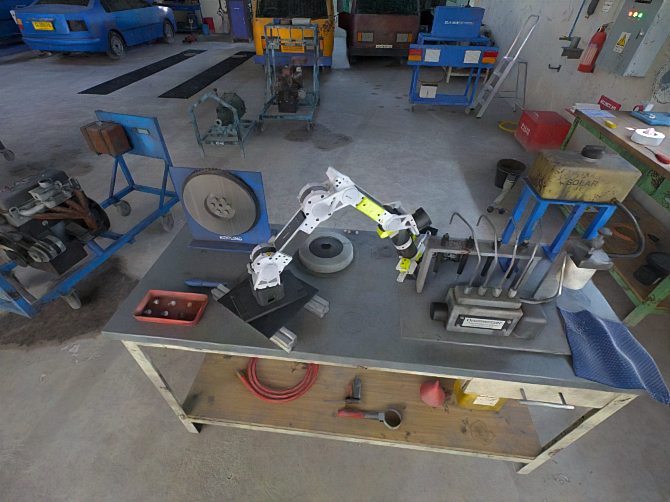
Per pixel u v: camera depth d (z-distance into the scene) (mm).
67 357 1810
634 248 2300
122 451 1460
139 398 1642
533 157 3910
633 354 919
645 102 2779
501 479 1398
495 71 4832
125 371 1751
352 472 1411
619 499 1350
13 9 7352
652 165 1913
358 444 1495
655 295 1850
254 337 946
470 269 1178
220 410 1411
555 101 4181
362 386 1502
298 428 1359
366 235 1323
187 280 1091
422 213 973
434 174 3539
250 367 1551
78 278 2007
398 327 980
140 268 2359
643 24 2691
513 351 922
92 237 2087
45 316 2021
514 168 3338
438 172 3577
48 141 4073
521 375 868
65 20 6610
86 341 1889
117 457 1442
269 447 1480
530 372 874
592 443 1512
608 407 967
